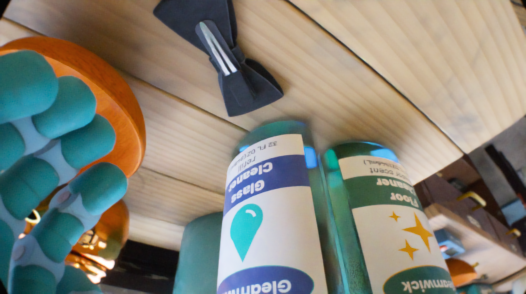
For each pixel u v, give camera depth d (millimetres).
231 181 203
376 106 207
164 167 260
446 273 163
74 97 72
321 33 162
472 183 1101
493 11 145
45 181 77
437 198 430
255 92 183
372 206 185
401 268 154
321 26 165
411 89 195
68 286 83
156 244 410
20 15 137
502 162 1411
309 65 179
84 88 75
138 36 158
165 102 199
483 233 472
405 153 253
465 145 247
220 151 244
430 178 473
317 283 124
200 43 155
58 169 82
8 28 141
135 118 146
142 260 436
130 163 184
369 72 184
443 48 168
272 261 136
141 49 165
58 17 143
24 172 72
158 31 157
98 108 190
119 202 281
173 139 230
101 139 90
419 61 176
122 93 138
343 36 163
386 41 165
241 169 197
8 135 59
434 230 406
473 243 477
